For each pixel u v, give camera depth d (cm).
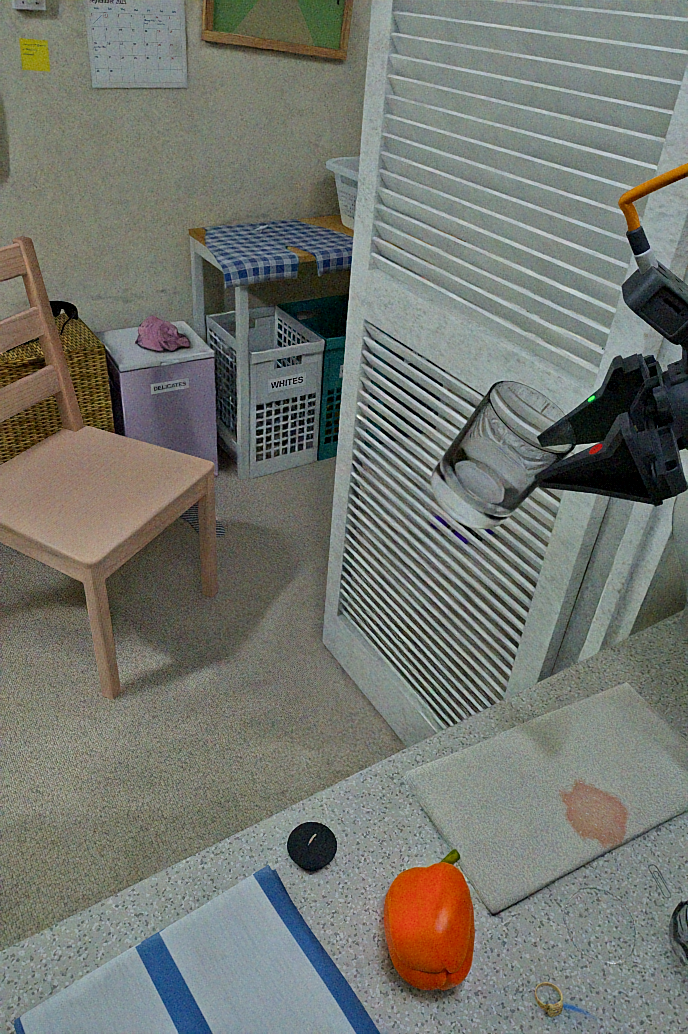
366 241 146.0
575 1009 59.4
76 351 226.6
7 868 156.6
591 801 73.8
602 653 91.8
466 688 204.9
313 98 261.2
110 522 179.2
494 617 143.2
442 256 129.4
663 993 60.9
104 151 235.0
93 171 236.3
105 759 179.3
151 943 60.6
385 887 66.4
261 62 245.8
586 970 61.9
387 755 185.6
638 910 66.3
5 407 191.0
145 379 244.7
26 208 231.8
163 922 62.8
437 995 59.7
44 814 166.9
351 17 251.0
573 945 63.5
